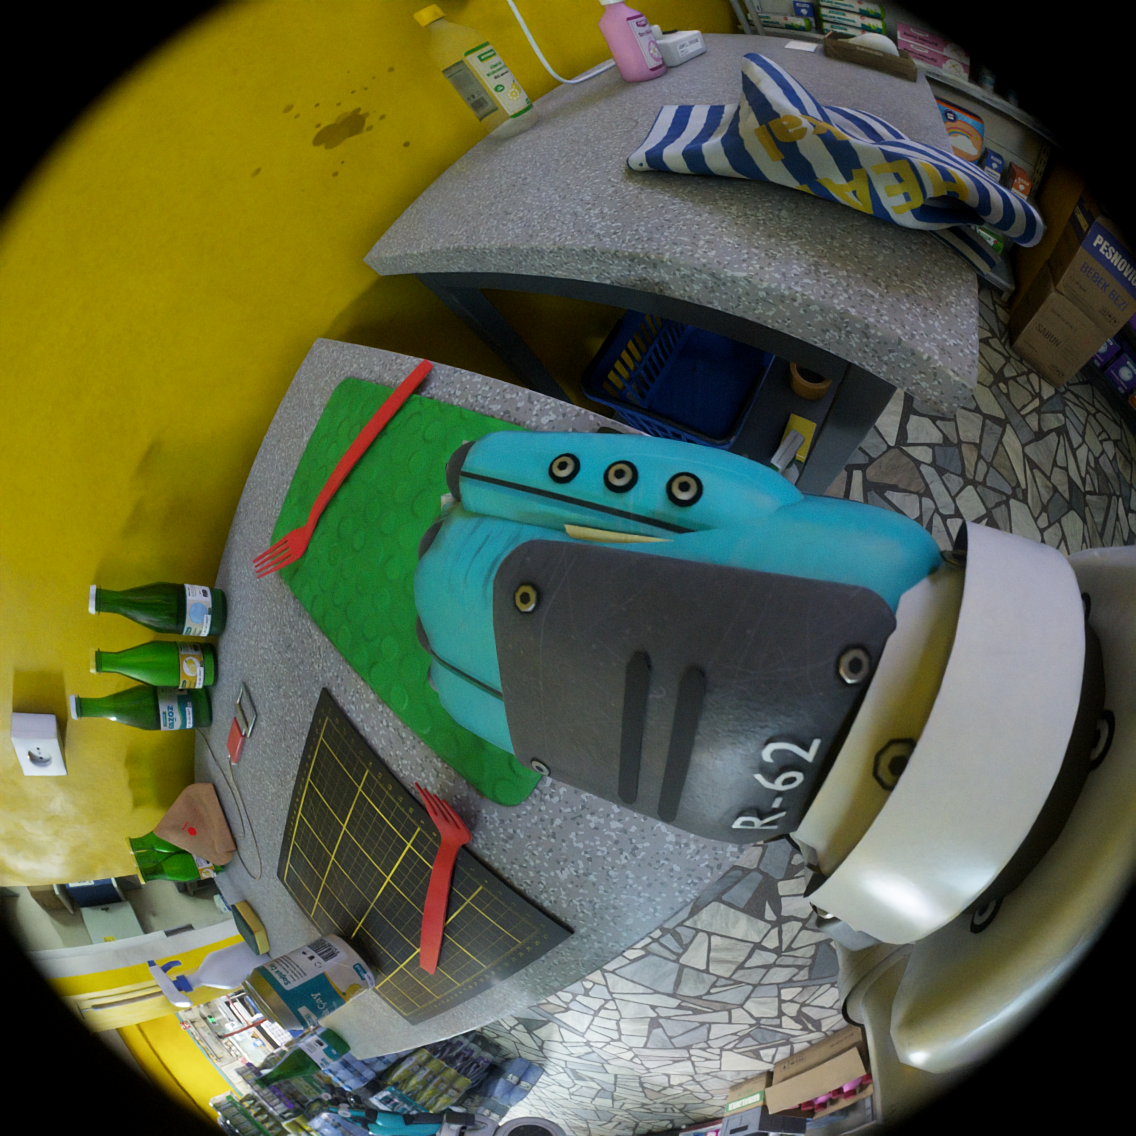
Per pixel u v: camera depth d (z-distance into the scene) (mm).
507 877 163
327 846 219
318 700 231
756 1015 570
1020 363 506
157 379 210
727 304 171
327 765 222
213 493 326
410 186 292
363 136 204
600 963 134
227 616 325
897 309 109
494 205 229
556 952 144
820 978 536
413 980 174
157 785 337
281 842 256
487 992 154
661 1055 627
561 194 201
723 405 784
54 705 166
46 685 156
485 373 581
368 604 218
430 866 179
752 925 701
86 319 107
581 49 225
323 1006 122
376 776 201
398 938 184
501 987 151
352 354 279
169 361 212
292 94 107
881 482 763
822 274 126
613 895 140
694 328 823
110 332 138
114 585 241
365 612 218
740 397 769
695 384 815
